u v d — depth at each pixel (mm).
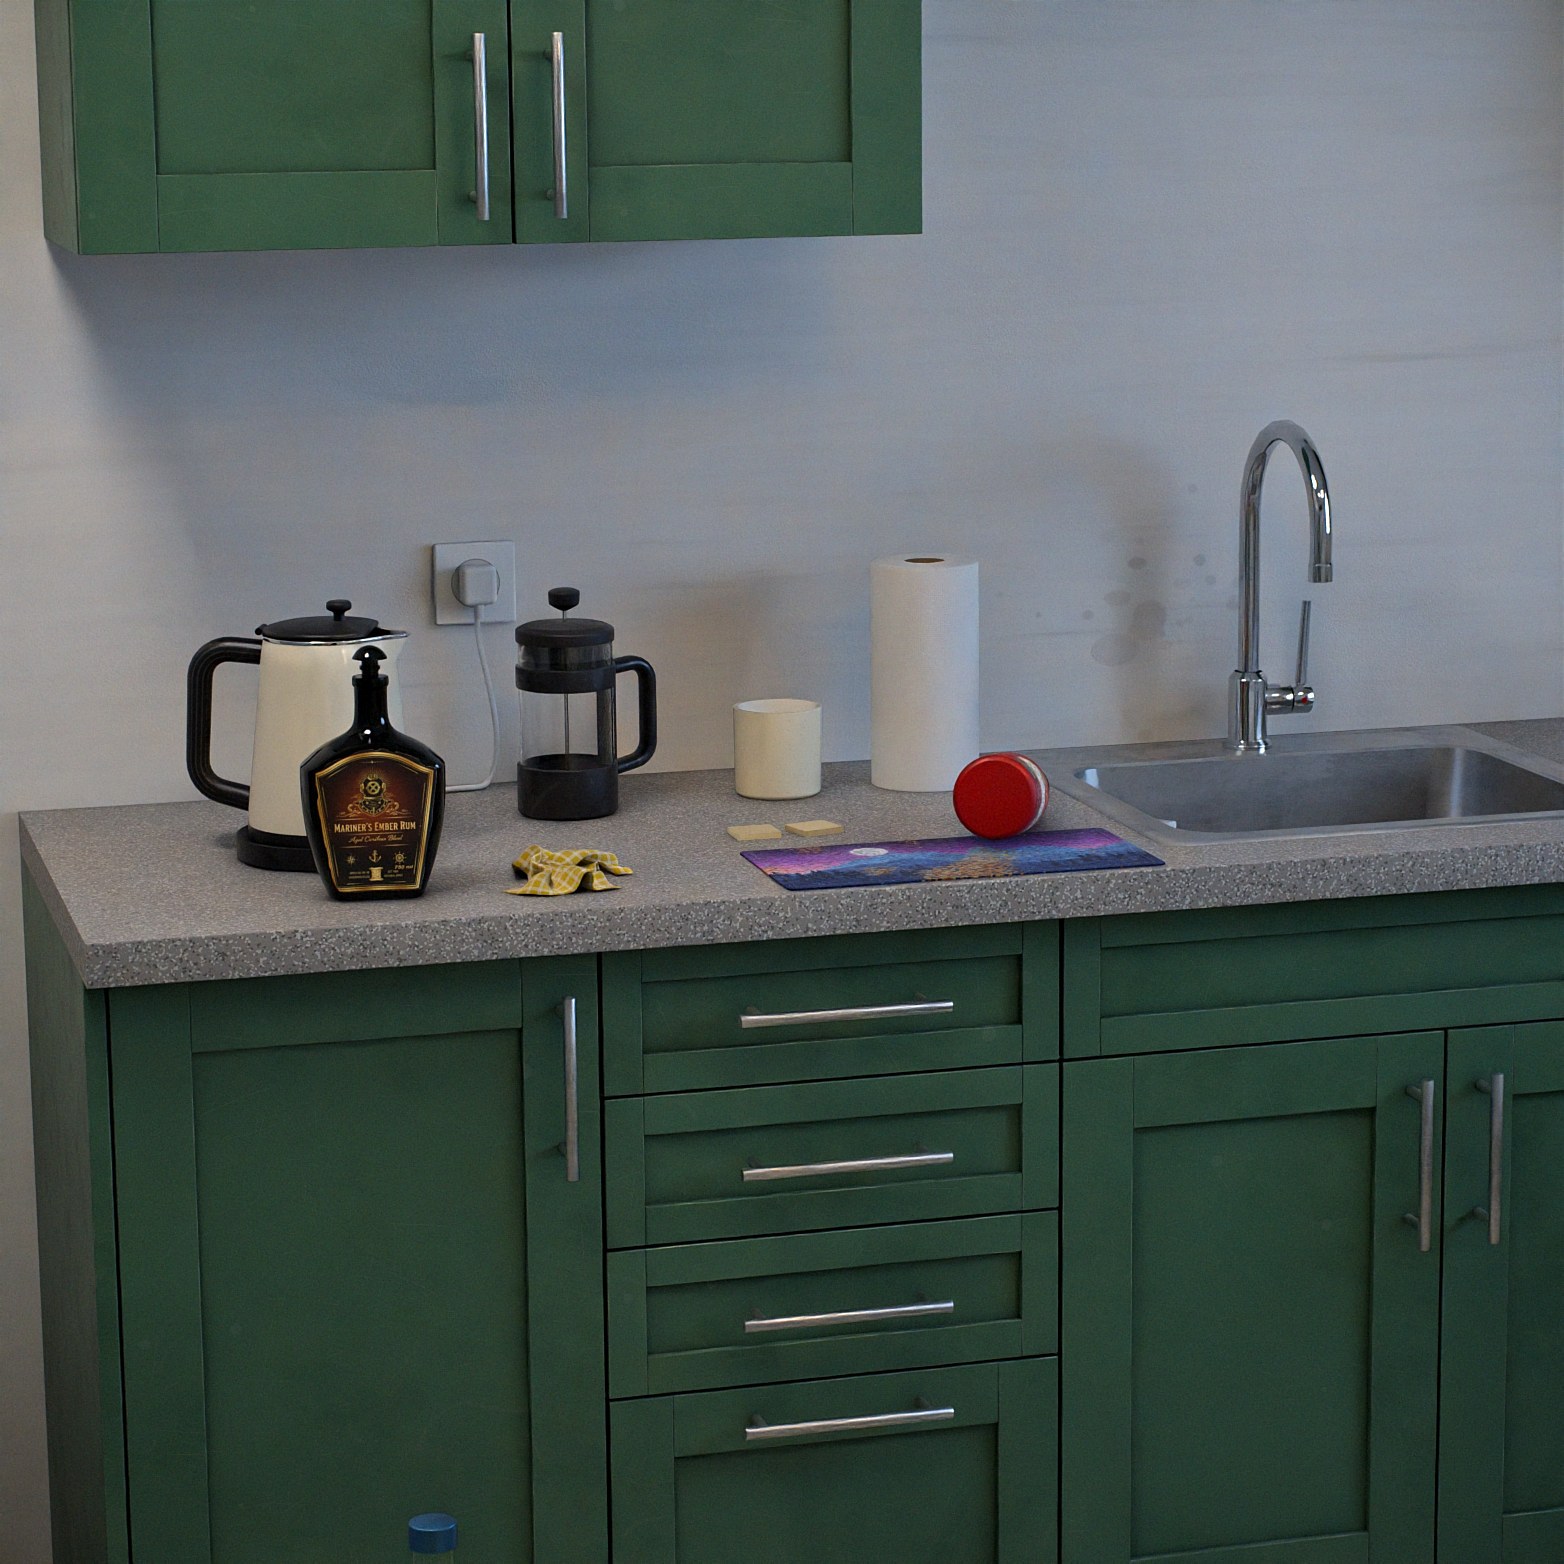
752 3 3805
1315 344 4368
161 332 4031
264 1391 3652
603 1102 3687
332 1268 3649
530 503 4163
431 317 4102
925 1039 3759
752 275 4185
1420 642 4464
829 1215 3763
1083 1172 3826
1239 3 4277
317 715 3763
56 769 4079
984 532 4303
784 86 3827
